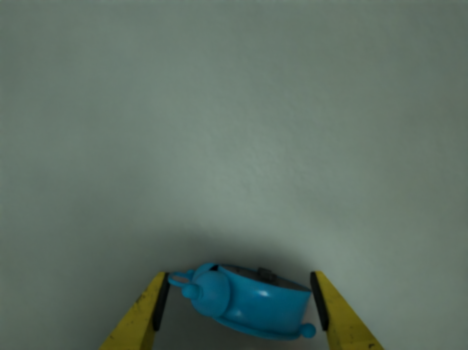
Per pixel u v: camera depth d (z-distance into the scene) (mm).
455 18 166
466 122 169
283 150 176
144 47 177
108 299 186
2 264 189
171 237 182
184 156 179
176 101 178
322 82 173
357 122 173
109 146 181
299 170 177
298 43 172
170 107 178
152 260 184
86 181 183
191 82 177
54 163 183
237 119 177
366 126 173
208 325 184
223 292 140
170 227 182
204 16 174
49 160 184
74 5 177
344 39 171
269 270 164
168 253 183
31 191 185
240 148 178
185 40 176
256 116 176
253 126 177
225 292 140
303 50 173
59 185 184
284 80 174
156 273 184
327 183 176
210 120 178
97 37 178
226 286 141
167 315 185
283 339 142
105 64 179
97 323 188
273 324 141
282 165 177
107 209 183
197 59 176
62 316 189
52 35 179
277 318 141
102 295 186
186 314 184
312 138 175
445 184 172
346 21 170
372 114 173
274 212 179
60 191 184
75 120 181
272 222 179
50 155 183
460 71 168
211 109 177
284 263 180
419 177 173
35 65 181
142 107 179
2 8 180
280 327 142
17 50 181
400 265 176
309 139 175
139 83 178
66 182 184
